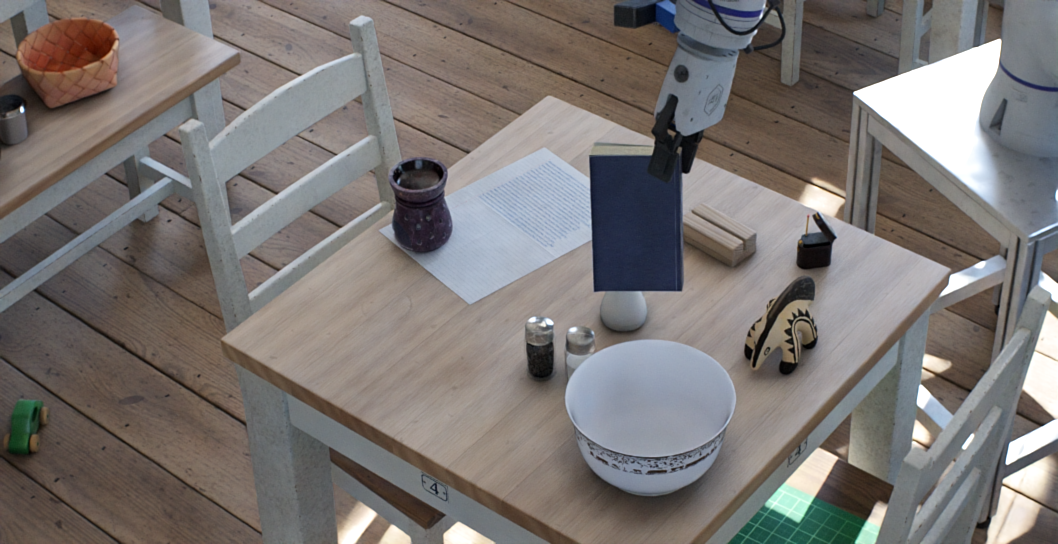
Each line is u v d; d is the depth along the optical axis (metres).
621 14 2.252
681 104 2.254
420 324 2.540
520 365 2.472
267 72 4.393
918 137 3.027
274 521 2.740
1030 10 2.856
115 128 3.438
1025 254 2.850
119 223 3.748
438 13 4.560
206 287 3.807
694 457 2.219
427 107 4.258
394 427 2.392
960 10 3.723
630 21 2.247
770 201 2.717
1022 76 2.932
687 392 2.352
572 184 2.760
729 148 4.116
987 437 2.400
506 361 2.479
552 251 2.646
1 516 3.335
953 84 3.140
